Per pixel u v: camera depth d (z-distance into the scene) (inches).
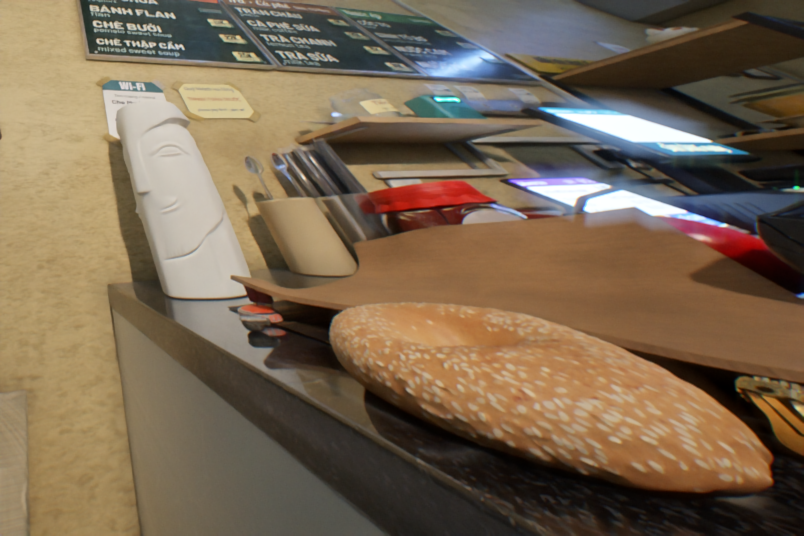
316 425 3.87
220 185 18.85
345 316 4.73
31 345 11.83
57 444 10.09
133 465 9.83
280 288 8.24
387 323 4.48
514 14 61.73
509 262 9.25
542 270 8.62
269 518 4.58
